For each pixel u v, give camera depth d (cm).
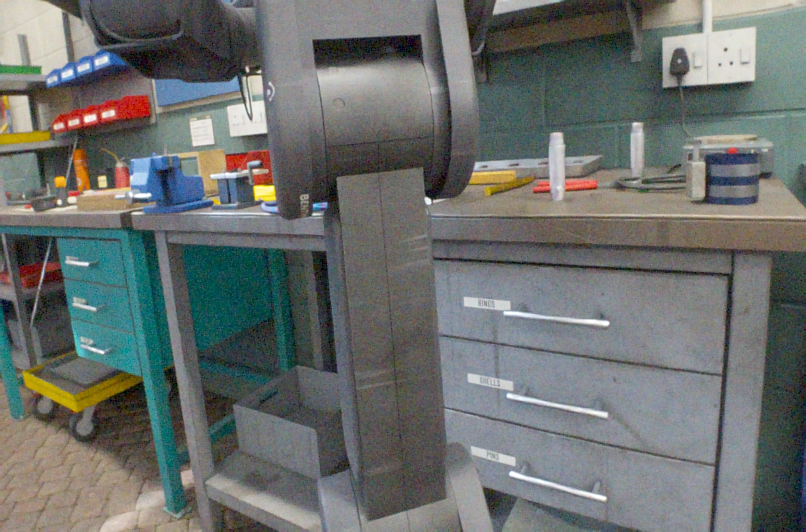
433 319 57.6
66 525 170.7
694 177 75.9
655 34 128.1
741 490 75.4
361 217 54.1
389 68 53.4
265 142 208.4
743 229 66.3
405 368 57.2
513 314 86.1
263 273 209.9
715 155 79.3
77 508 179.2
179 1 56.7
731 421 74.6
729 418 74.7
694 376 76.5
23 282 270.9
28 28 299.2
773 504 132.2
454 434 102.4
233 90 208.4
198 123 227.7
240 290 200.2
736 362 72.9
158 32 57.6
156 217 136.9
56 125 260.9
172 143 240.9
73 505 181.7
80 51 271.3
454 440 102.7
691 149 101.3
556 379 88.7
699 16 121.9
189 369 151.2
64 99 289.3
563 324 82.0
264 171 133.3
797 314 121.9
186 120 232.4
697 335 75.3
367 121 51.6
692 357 76.2
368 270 54.9
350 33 52.2
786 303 122.9
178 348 149.7
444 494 60.3
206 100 222.8
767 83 116.8
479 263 92.7
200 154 177.4
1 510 181.5
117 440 223.3
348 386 56.5
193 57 61.4
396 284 55.9
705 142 72.6
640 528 85.2
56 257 326.9
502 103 153.0
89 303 177.5
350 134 51.3
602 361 83.9
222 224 122.8
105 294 169.9
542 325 88.3
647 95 131.9
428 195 63.0
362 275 54.8
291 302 217.5
